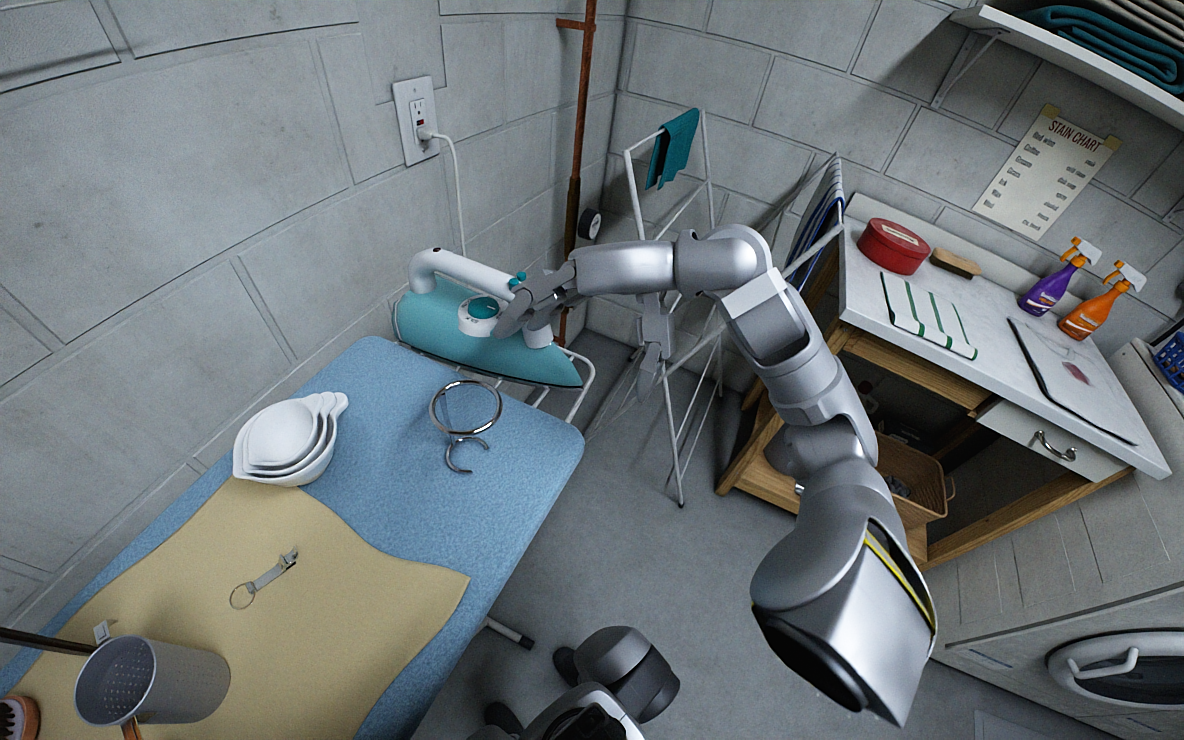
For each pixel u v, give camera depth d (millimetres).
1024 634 838
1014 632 861
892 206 1024
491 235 924
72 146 250
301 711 282
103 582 308
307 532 373
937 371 783
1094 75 545
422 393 497
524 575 1217
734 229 267
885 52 786
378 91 496
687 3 888
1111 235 781
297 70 388
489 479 438
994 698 1082
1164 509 617
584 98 843
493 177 826
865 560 164
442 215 742
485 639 1090
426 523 398
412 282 515
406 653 323
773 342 281
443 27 527
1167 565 575
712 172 1196
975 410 807
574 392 1686
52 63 214
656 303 314
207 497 377
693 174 1226
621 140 1240
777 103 977
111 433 368
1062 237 848
